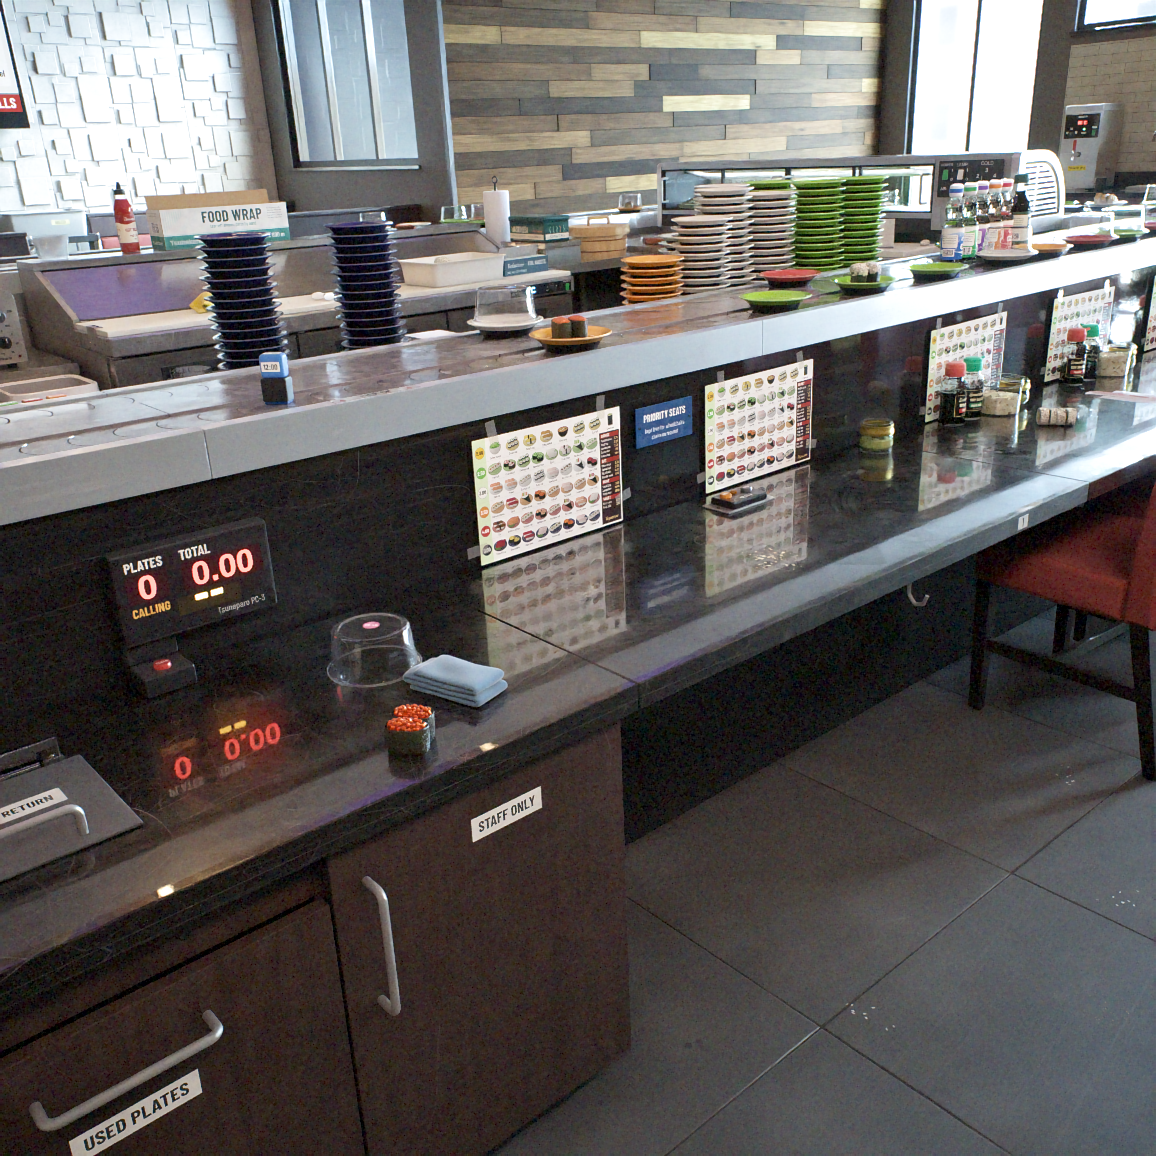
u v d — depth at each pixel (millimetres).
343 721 1416
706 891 2219
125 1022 1129
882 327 2479
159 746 1377
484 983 1461
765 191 2997
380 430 1700
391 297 2530
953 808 2454
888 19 9188
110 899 1097
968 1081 1760
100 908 1085
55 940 1044
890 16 9168
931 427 2674
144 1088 1163
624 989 1665
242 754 1349
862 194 3022
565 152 7424
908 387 2640
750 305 2344
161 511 1530
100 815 1229
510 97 7044
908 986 1955
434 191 7072
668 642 1596
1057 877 2219
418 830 1320
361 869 1279
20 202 7489
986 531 1993
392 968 1292
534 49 7073
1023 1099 1725
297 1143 1319
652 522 2102
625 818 2352
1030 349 2967
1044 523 2818
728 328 2153
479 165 7017
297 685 1518
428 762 1312
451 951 1407
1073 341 2984
